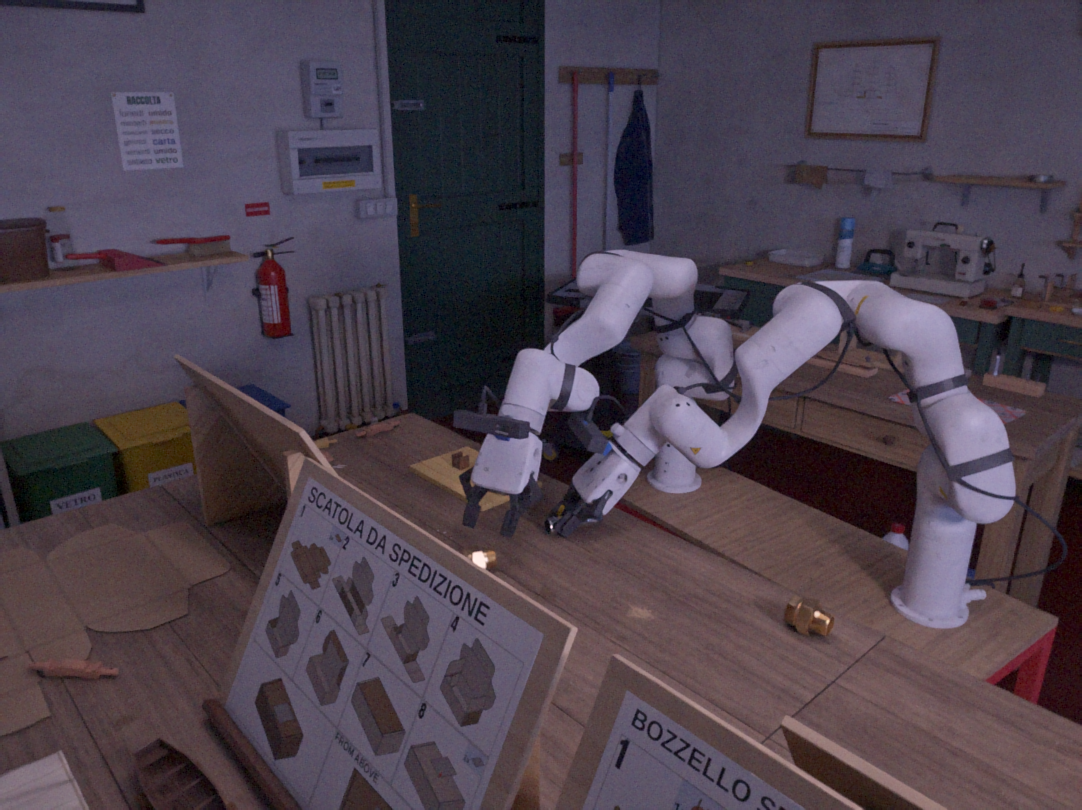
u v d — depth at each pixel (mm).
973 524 1358
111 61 2778
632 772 611
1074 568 2820
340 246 3530
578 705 1032
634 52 4401
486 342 4248
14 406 2845
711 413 2924
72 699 1045
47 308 2838
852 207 3904
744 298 3364
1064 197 3243
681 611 1222
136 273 2798
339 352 3519
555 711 1021
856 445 2169
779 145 4113
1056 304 3022
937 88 3501
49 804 877
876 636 1163
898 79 3604
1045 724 996
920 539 1387
